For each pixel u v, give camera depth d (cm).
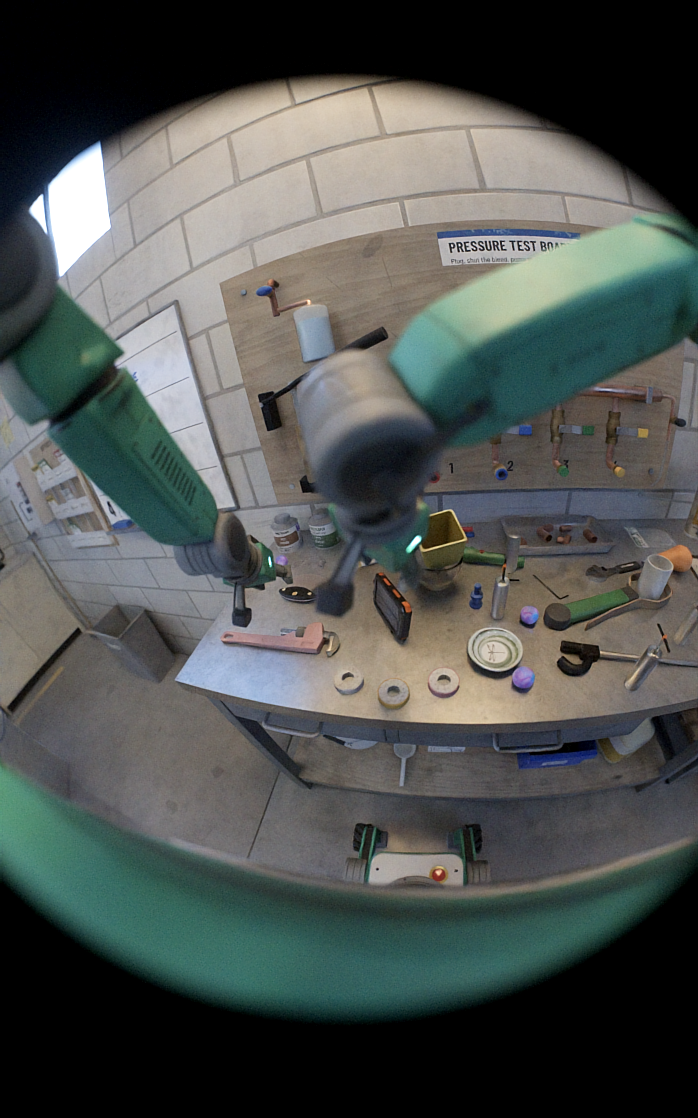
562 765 74.1
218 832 87.6
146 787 103.9
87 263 56.7
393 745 99.0
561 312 8.8
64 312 11.0
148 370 77.5
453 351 11.2
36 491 124.4
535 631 49.2
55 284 8.9
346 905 5.1
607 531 63.3
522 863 61.6
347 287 48.4
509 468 62.4
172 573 133.9
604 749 70.7
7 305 6.8
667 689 30.5
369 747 100.0
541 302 9.1
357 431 12.4
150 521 25.3
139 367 77.3
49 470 111.9
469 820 80.9
